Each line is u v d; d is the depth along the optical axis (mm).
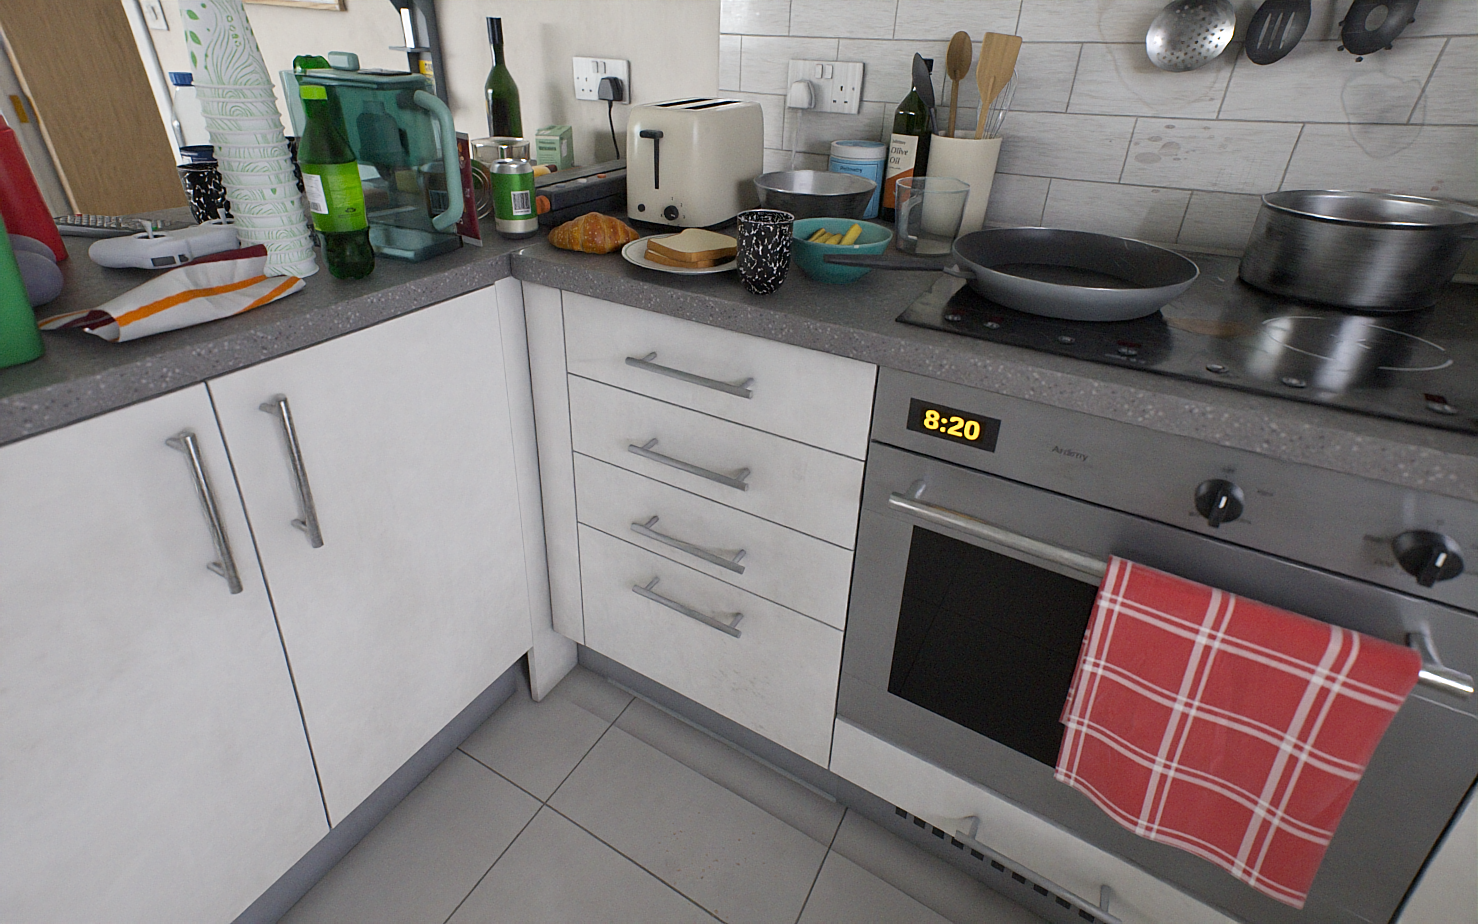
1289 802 797
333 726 1090
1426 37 1030
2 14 3082
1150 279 1019
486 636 1326
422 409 1079
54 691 788
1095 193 1264
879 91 1378
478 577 1270
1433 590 726
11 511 720
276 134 947
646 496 1216
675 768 1399
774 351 988
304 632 1008
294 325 888
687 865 1248
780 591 1141
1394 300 947
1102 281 1039
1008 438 870
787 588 1132
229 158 928
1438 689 700
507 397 1222
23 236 933
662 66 1592
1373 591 748
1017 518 901
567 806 1332
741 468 1092
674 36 1554
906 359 876
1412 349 852
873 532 1014
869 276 1080
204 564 874
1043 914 1195
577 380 1198
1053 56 1226
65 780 821
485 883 1222
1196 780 844
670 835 1290
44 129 3242
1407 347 857
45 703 785
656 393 1122
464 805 1334
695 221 1239
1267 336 880
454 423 1138
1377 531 728
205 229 1044
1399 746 791
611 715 1498
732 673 1266
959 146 1222
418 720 1234
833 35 1384
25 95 3205
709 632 1258
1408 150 1072
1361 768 757
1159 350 838
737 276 1067
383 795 1298
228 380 844
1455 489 673
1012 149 1302
